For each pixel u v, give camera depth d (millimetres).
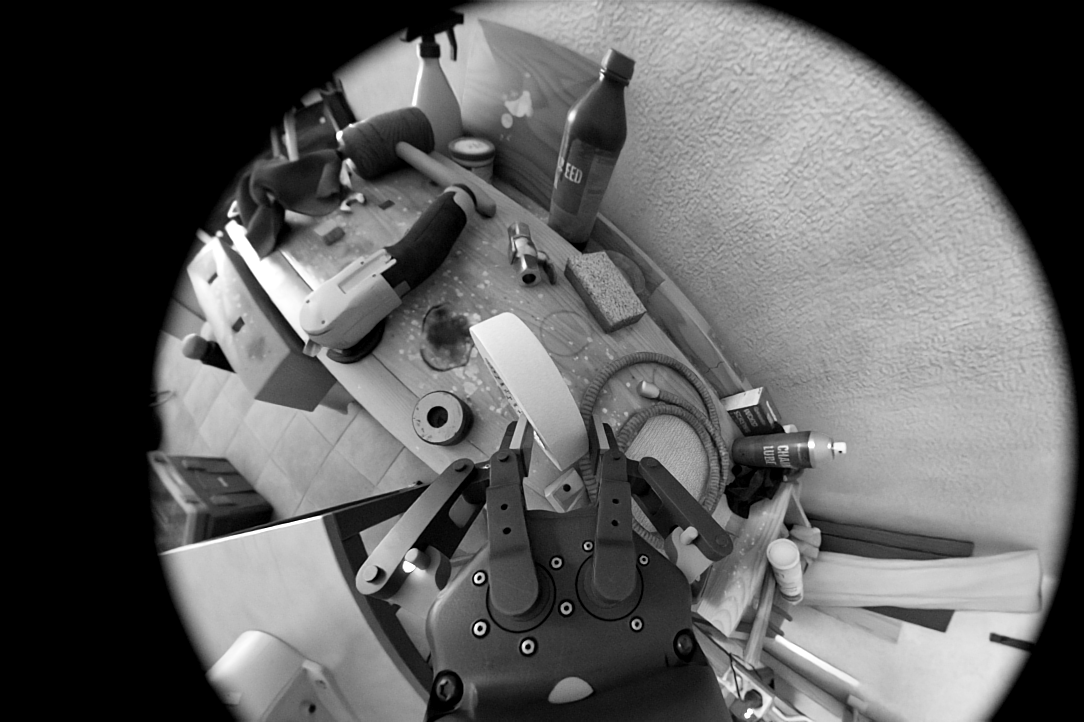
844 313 182
